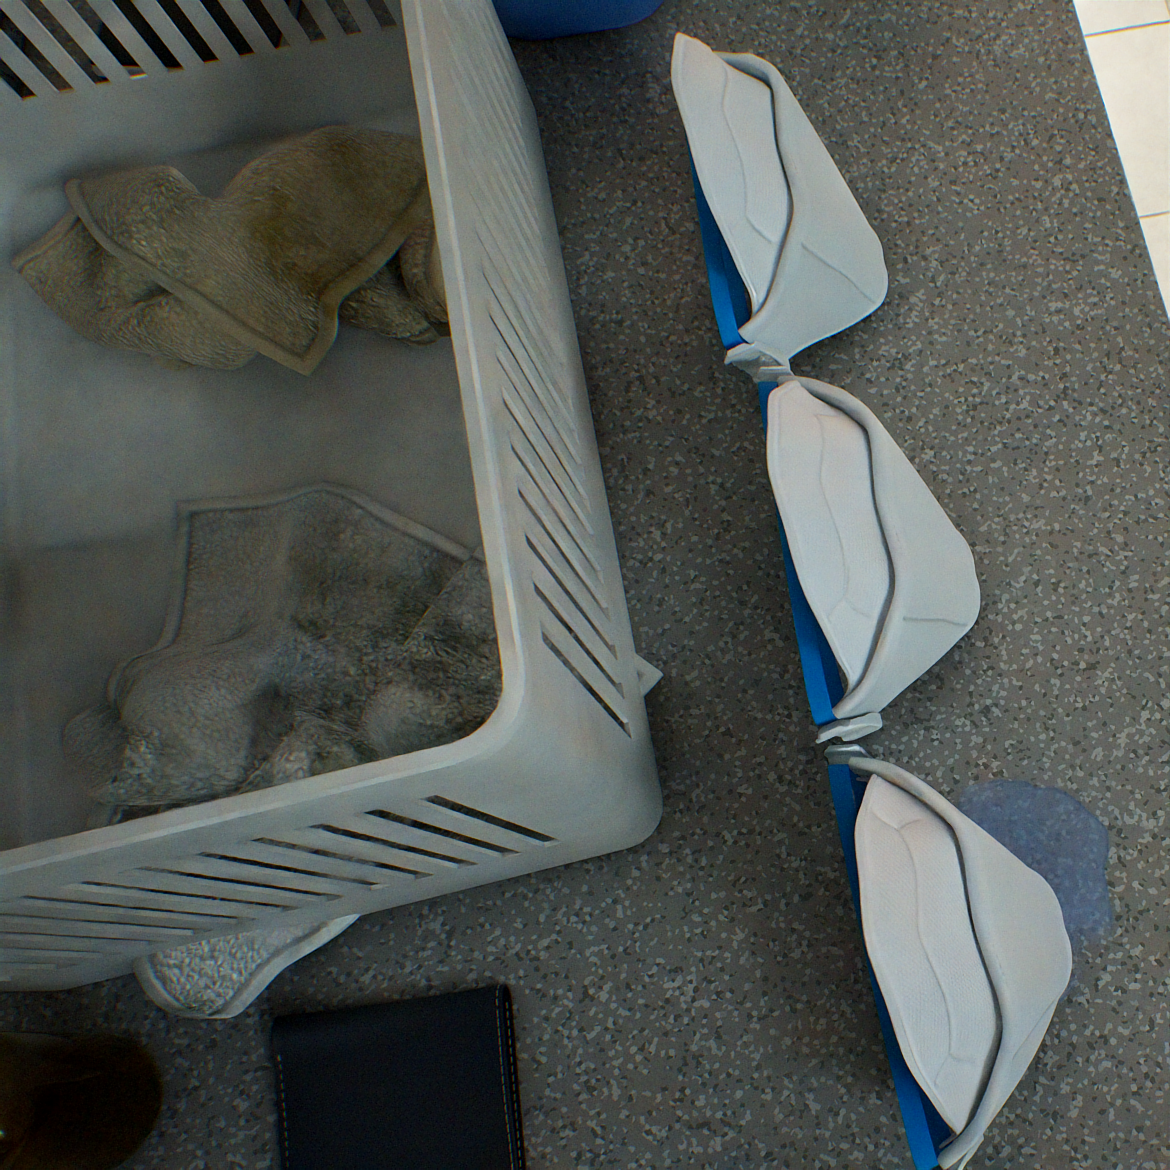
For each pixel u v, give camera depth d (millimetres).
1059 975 462
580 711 384
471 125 428
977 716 517
